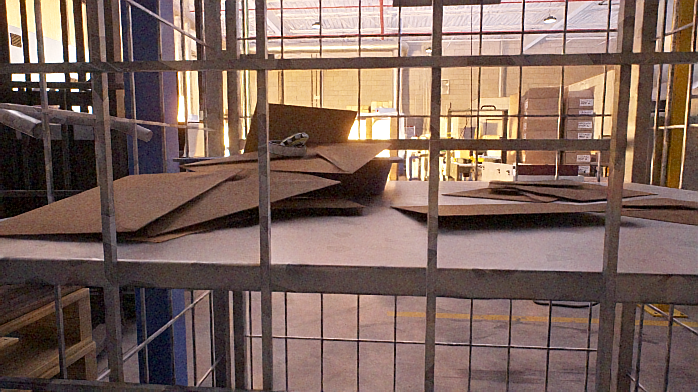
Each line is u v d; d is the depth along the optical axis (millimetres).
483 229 310
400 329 2262
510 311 854
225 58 864
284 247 252
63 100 2088
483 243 263
